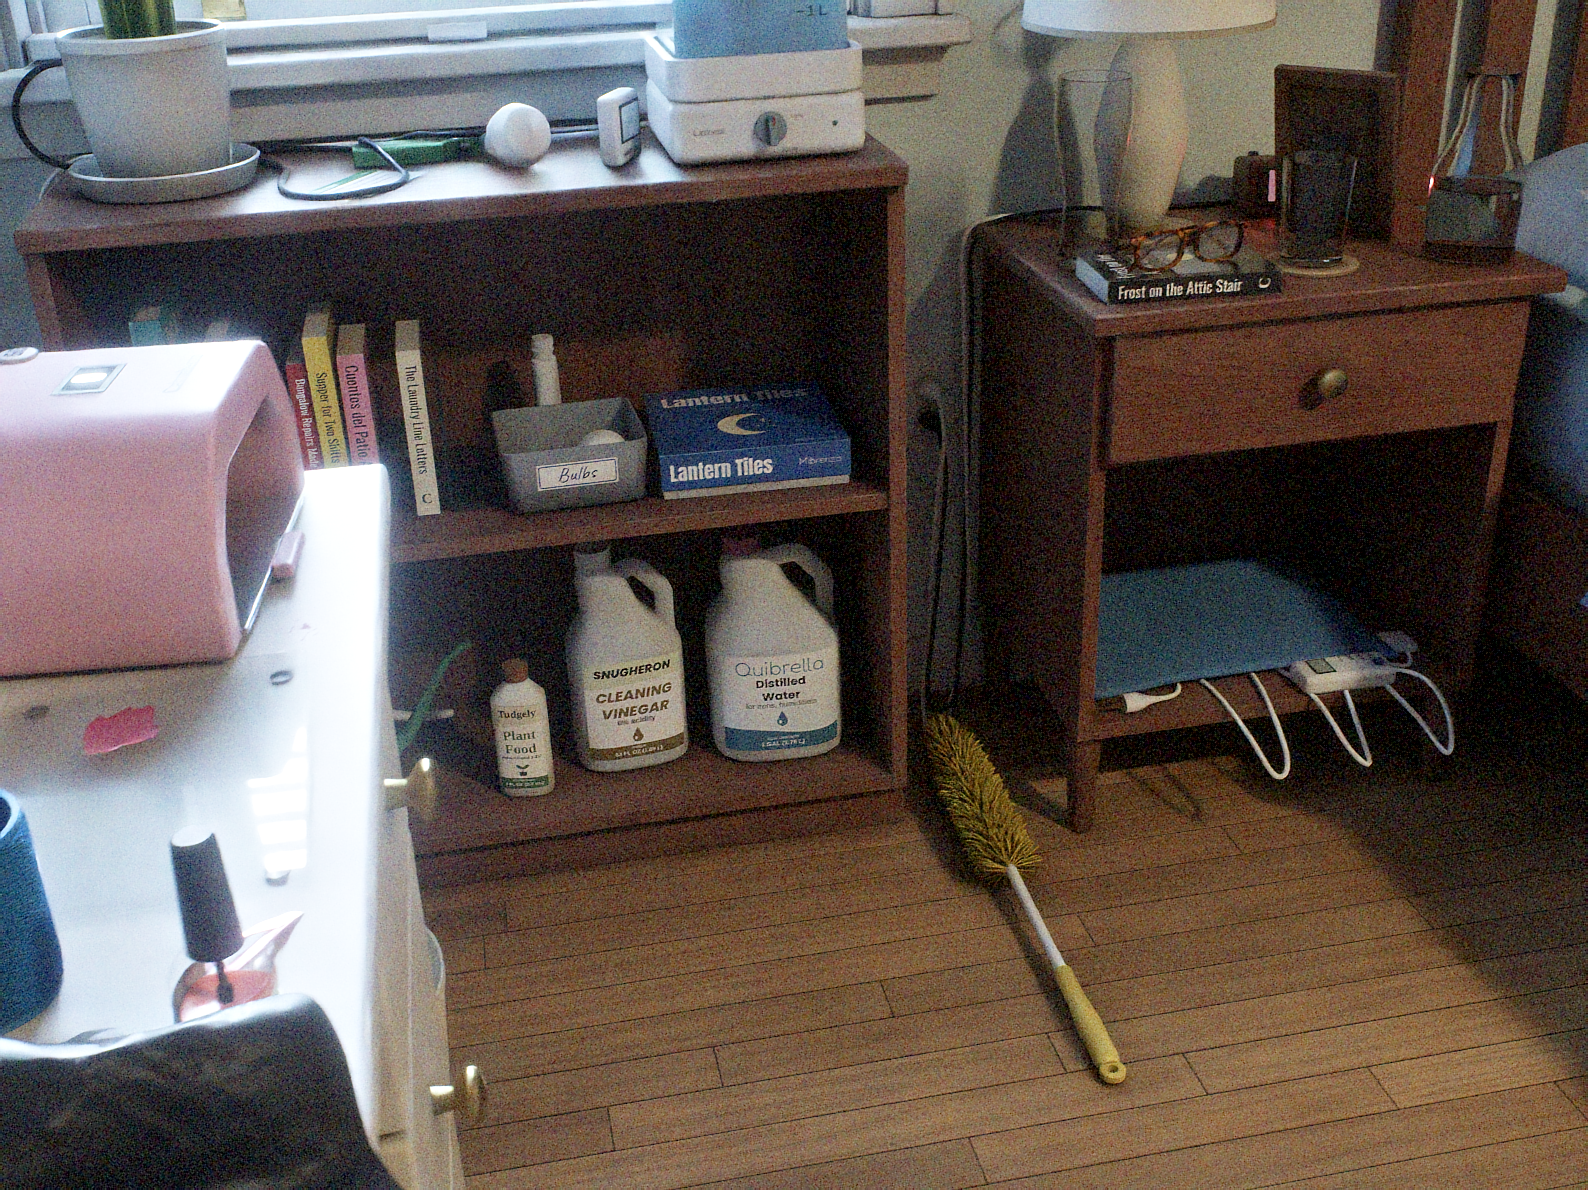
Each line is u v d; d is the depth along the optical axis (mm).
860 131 1623
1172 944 1747
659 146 1712
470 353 1914
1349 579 2150
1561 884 1818
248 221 1506
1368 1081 1559
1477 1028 1618
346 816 620
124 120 1524
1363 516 2097
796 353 1992
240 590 778
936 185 1961
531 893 1863
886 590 1831
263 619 769
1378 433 1754
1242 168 1942
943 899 1830
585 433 1860
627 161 1637
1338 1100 1538
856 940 1770
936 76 1891
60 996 532
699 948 1767
